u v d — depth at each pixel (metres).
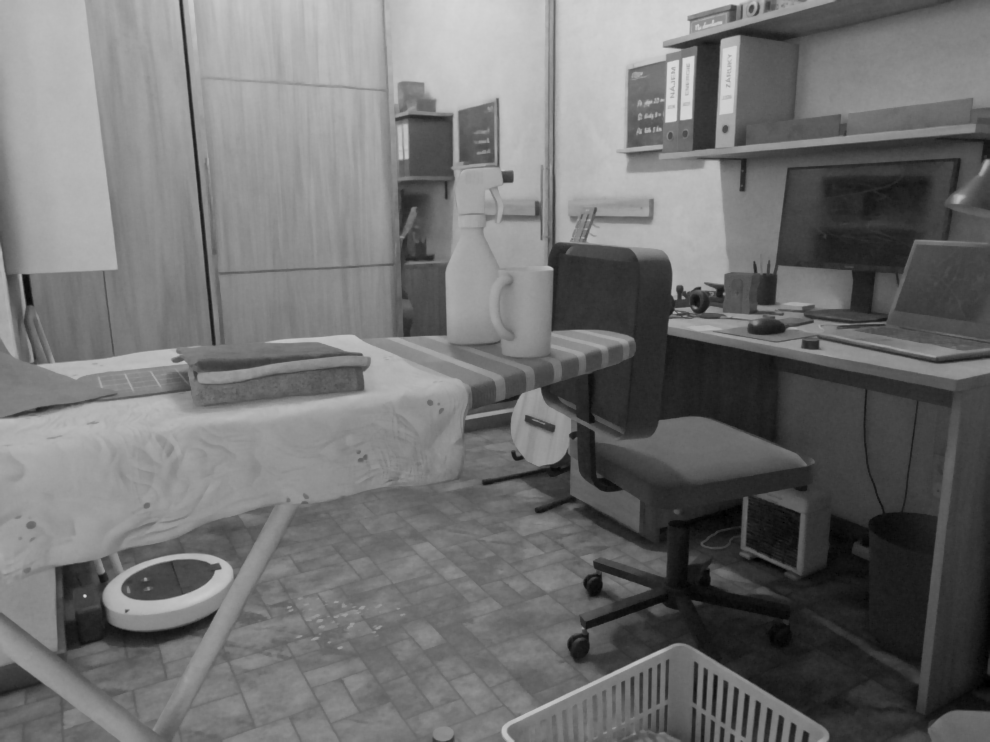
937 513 2.168
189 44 2.740
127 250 2.762
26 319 2.003
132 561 2.369
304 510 2.742
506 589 2.163
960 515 1.547
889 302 2.250
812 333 1.945
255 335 3.082
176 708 0.858
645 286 1.477
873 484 2.331
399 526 2.594
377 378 0.799
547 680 1.751
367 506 2.770
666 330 1.516
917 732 1.572
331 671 1.796
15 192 1.735
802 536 2.162
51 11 1.710
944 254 1.861
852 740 1.550
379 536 2.519
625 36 3.096
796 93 2.439
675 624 1.975
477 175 0.949
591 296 1.675
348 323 3.272
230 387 0.697
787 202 2.315
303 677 1.775
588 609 2.052
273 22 2.907
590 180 3.401
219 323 3.000
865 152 2.261
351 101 3.109
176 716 0.858
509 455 3.308
